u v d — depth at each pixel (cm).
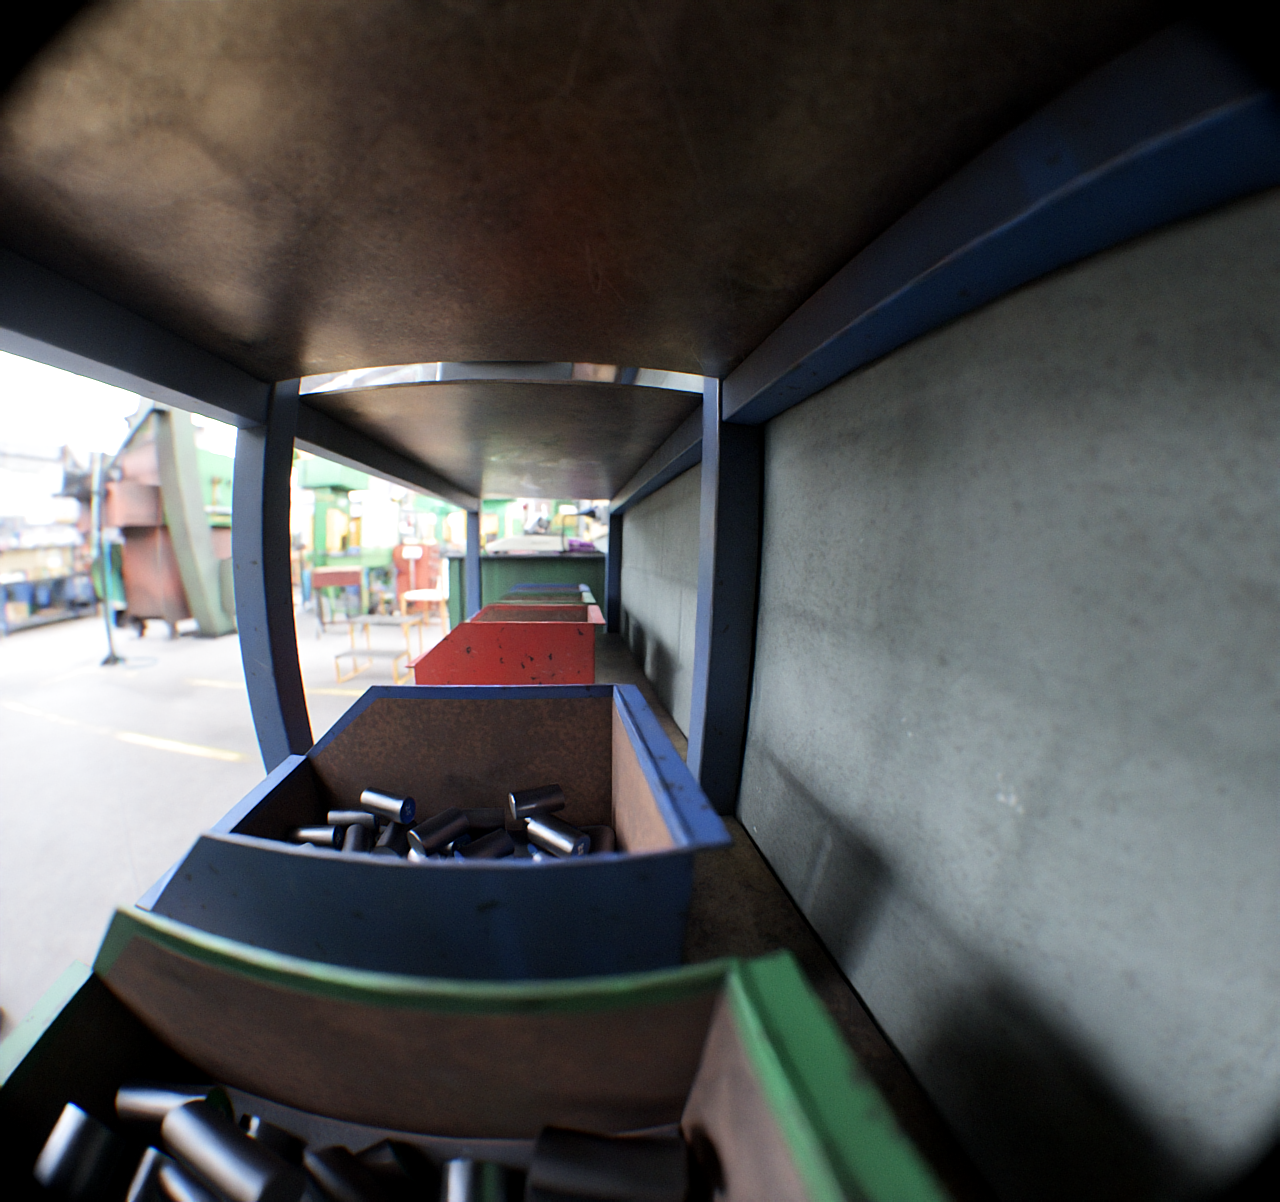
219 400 21.3
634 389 39.9
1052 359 10.4
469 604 136.8
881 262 14.1
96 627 291.4
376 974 12.9
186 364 16.6
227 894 10.7
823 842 27.7
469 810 32.5
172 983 5.7
